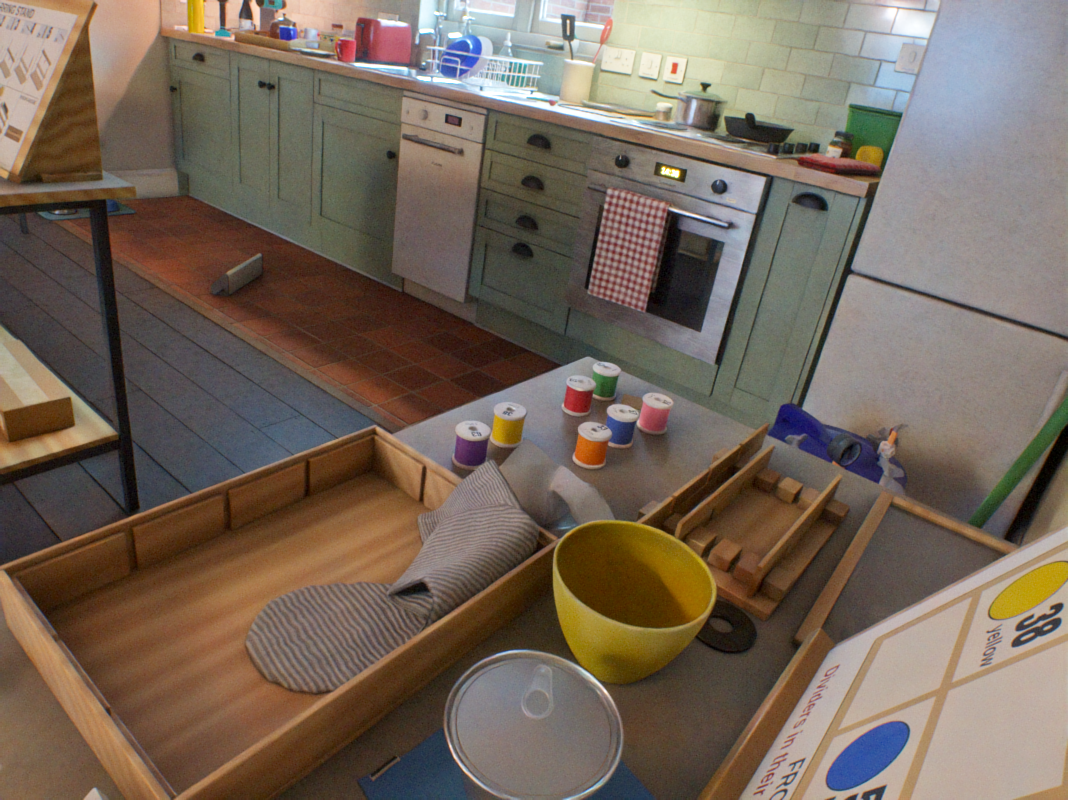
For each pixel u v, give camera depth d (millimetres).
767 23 2469
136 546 459
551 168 2506
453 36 3087
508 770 322
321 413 2198
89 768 350
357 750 382
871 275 1878
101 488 1725
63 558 422
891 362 1900
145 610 439
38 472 1461
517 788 315
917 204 1765
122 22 3653
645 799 379
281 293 3050
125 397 1548
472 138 2674
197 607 448
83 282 2850
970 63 1619
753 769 379
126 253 3218
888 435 1622
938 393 1846
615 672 426
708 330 2242
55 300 2657
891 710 328
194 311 2749
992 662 299
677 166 2166
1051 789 206
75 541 429
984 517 1155
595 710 357
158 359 2358
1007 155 1621
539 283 2683
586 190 2391
